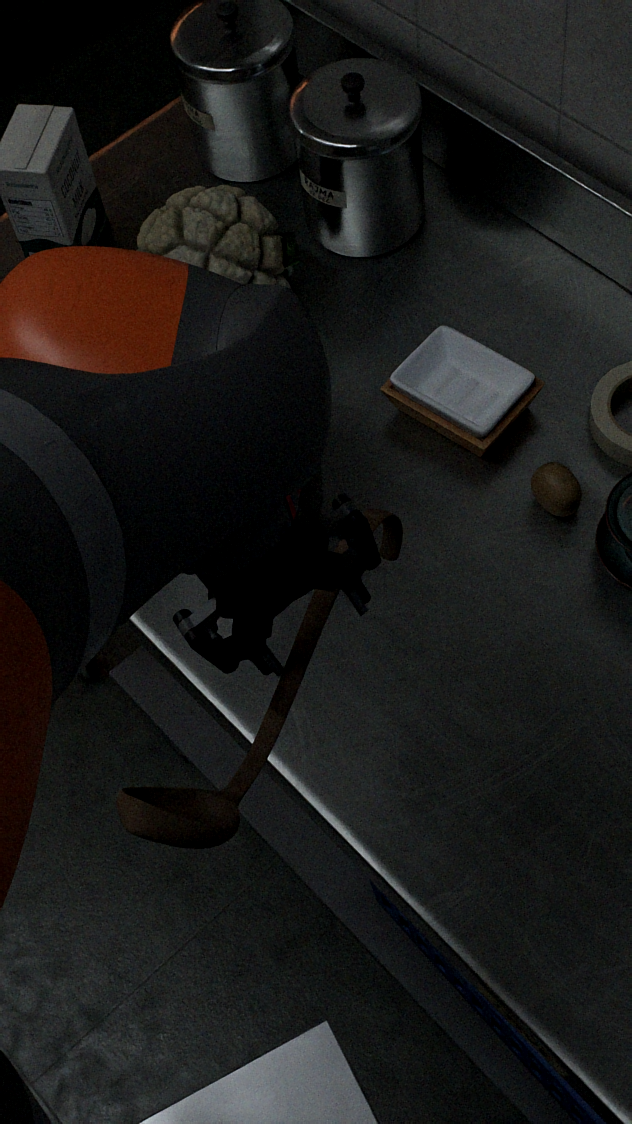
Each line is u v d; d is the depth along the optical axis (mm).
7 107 2951
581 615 1191
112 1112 1824
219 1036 1863
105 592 500
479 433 1250
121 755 2103
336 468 1302
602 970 1029
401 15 1430
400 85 1345
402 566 1236
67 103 2938
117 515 511
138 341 621
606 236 1352
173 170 1546
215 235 1310
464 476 1282
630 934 1041
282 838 1901
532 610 1198
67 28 3076
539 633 1186
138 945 1941
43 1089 1849
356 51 1486
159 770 2083
